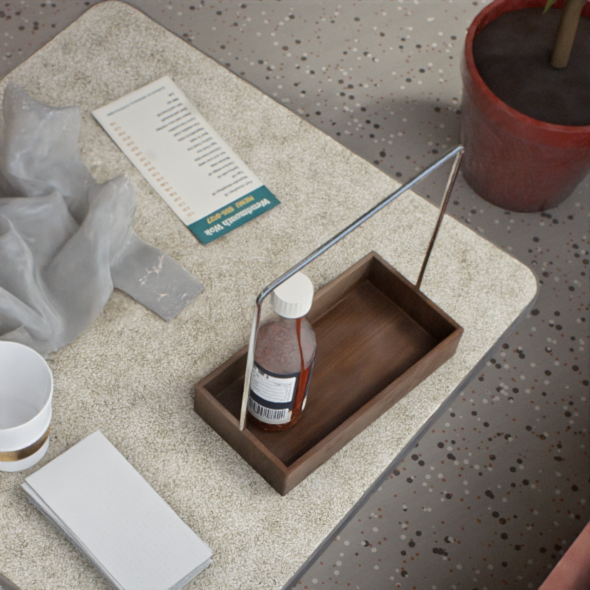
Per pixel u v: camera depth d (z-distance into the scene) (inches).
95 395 45.60
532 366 82.54
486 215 87.70
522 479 78.84
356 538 76.28
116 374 46.04
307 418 45.53
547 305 84.74
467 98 81.60
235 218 49.36
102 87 51.93
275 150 51.12
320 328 47.25
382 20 95.09
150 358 46.44
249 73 91.86
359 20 94.92
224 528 43.67
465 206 87.92
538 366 82.57
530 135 78.65
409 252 49.36
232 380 45.73
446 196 41.46
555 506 78.17
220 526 43.69
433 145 90.12
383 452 45.41
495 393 81.44
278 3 95.10
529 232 87.32
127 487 43.03
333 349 46.89
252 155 50.92
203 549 42.22
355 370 46.55
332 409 45.76
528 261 86.23
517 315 48.47
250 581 42.88
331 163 51.03
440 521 77.17
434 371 46.93
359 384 46.30
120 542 42.13
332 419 45.58
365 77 92.48
